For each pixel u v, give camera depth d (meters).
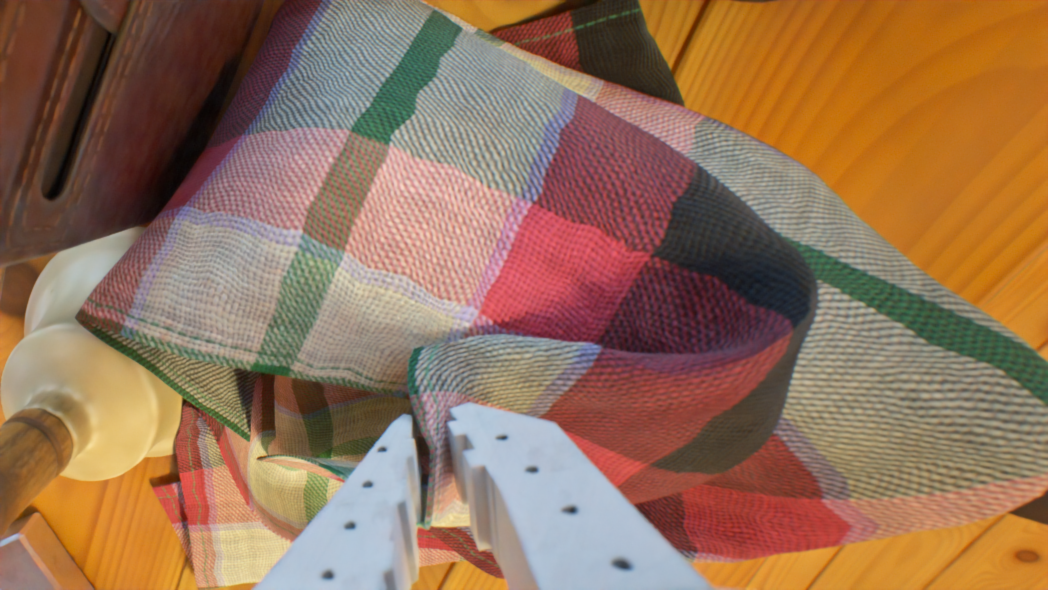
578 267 0.092
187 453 0.181
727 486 0.108
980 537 0.784
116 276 0.116
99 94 0.077
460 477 0.093
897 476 0.091
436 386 0.099
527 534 0.064
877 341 0.089
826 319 0.090
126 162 0.100
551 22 0.140
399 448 0.093
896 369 0.088
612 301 0.091
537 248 0.093
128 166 0.102
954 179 0.133
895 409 0.088
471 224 0.096
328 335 0.108
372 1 0.127
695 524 0.119
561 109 0.098
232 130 0.129
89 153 0.082
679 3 0.135
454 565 0.184
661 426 0.084
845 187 0.137
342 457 0.178
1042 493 0.091
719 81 0.137
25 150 0.069
